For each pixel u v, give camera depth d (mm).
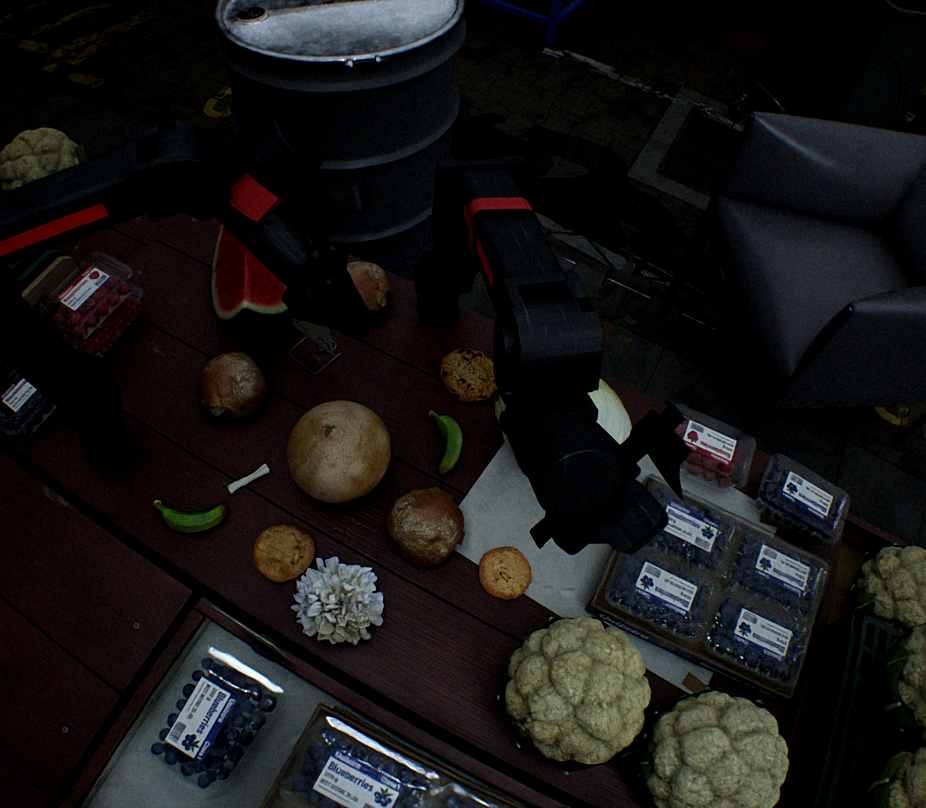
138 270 1057
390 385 984
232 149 574
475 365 1002
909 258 1697
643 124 2694
